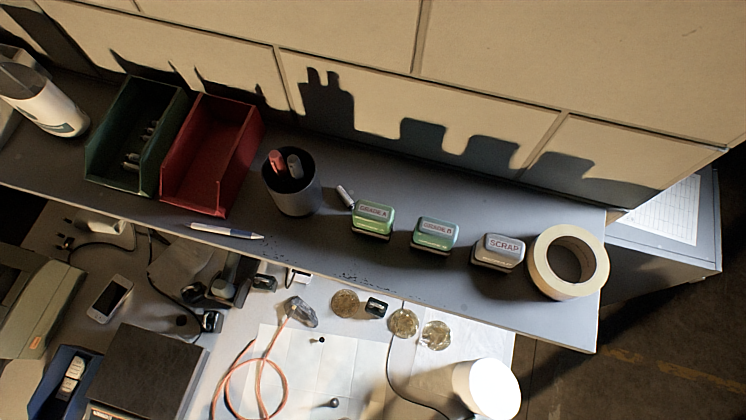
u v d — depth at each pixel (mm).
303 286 1179
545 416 1855
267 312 1152
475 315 638
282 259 673
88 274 1195
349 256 674
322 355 1108
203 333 1131
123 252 1220
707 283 2077
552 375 1919
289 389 1077
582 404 1872
